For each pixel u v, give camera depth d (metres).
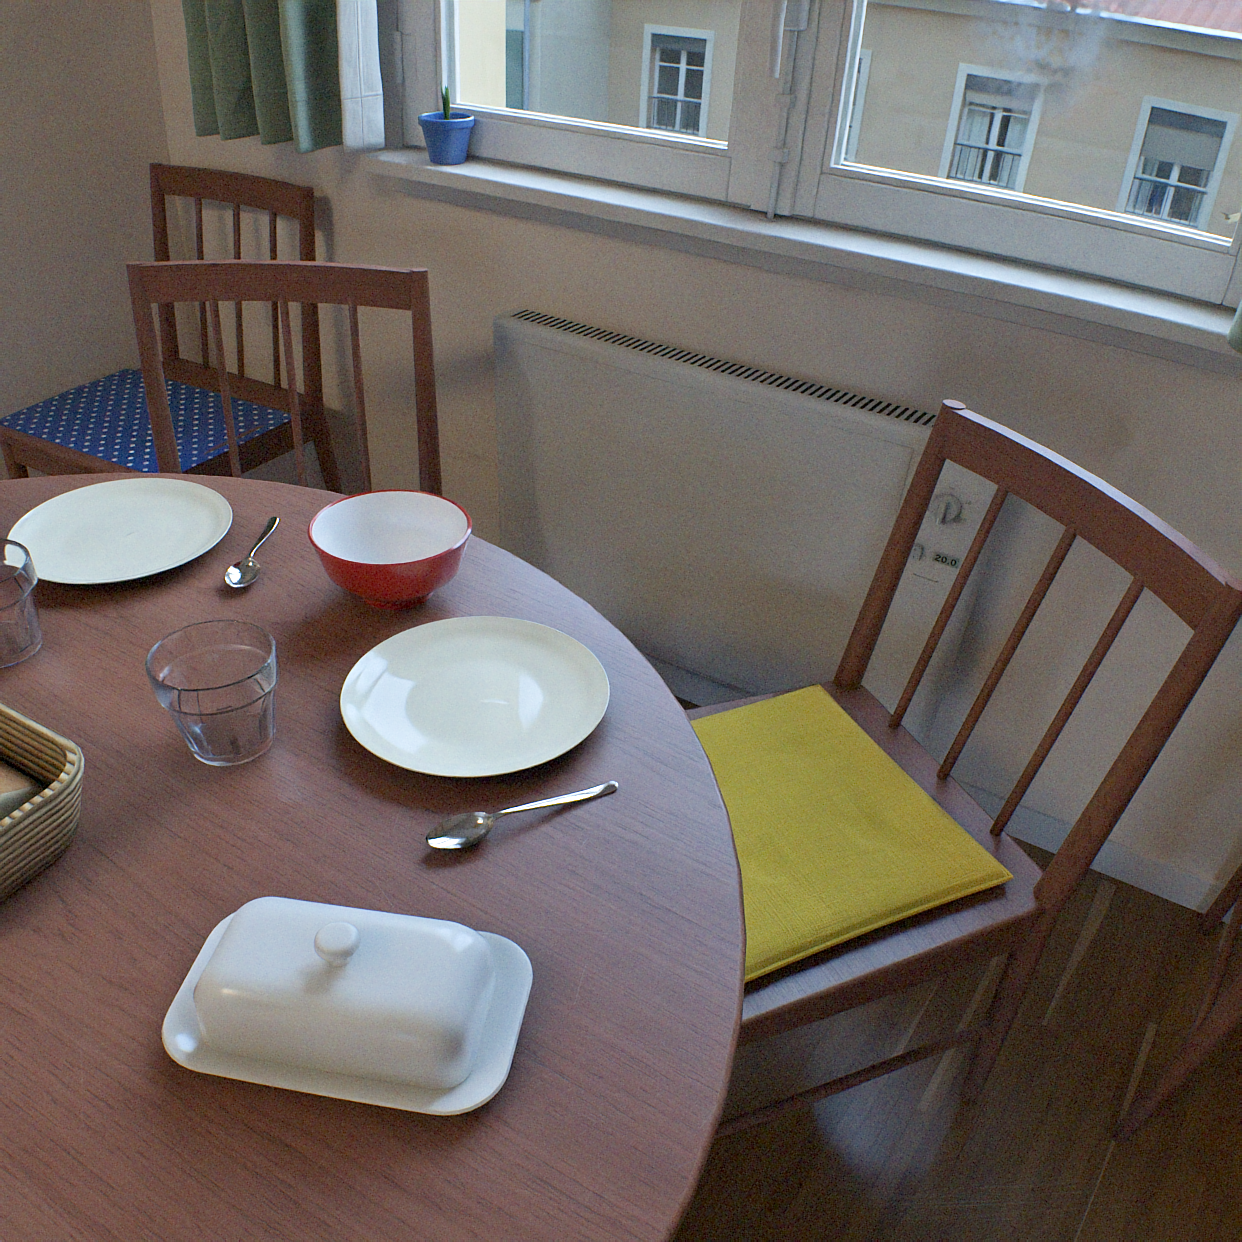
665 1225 0.501
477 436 1.899
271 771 0.752
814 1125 1.282
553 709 0.810
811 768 1.140
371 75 1.488
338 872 0.678
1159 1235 1.154
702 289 1.499
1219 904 1.489
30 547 0.962
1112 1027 1.406
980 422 1.060
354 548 0.952
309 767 0.757
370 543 0.962
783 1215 1.182
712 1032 0.594
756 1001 0.928
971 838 1.070
